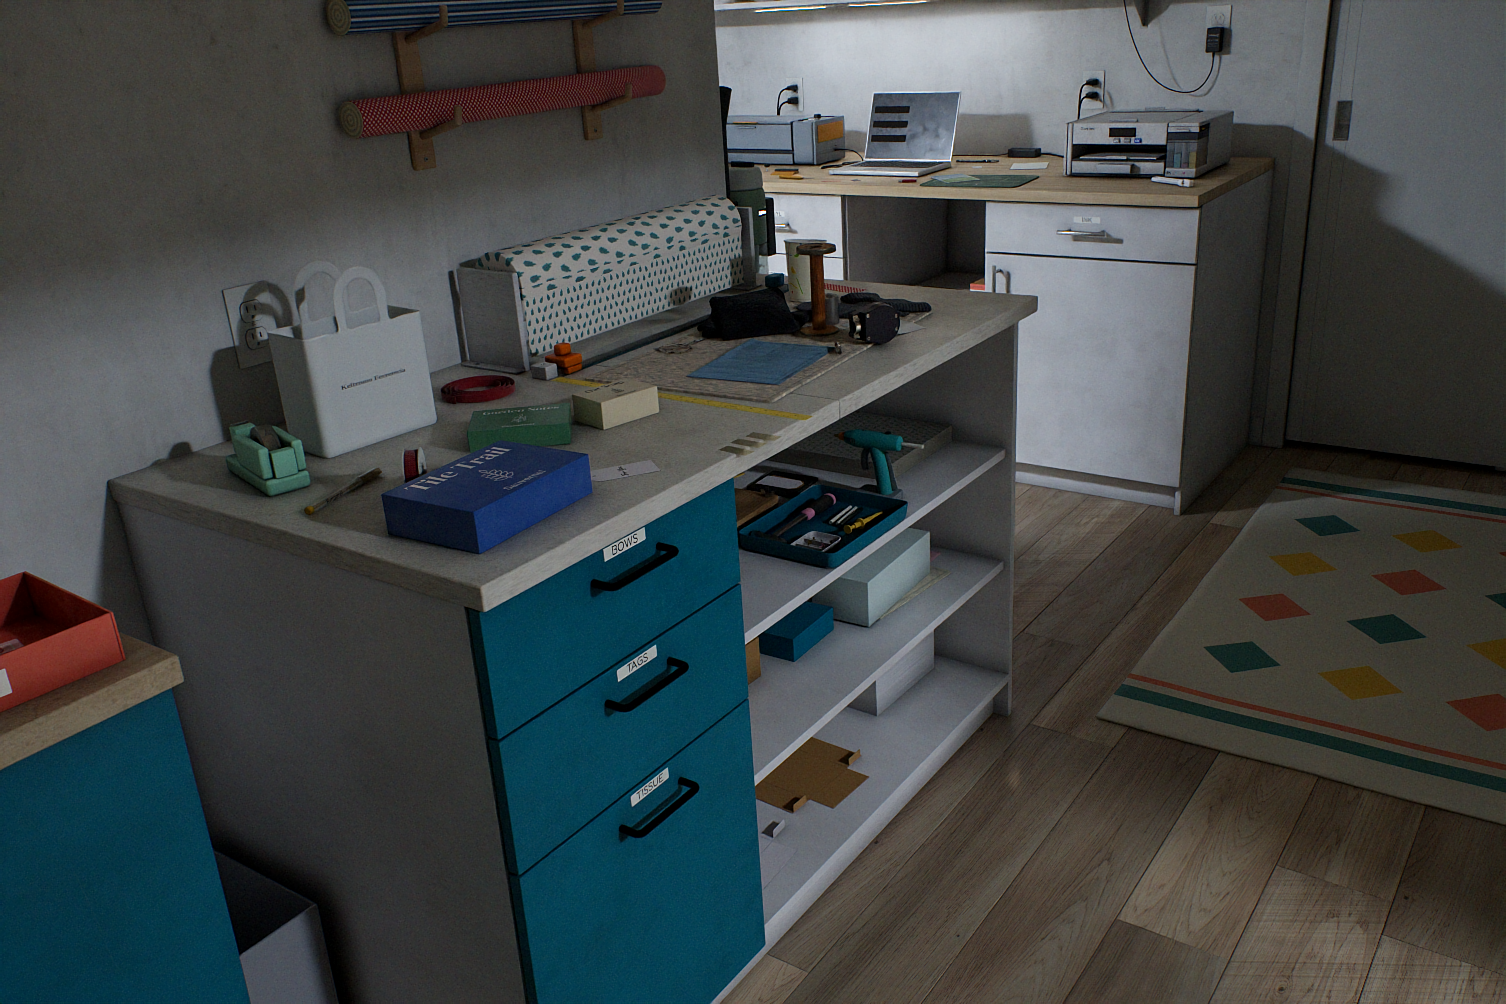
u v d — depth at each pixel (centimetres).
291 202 184.4
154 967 126.2
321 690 156.5
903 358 201.5
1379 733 255.4
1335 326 389.8
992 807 240.3
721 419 177.8
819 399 183.8
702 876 177.4
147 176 166.8
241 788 177.9
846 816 223.1
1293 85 372.5
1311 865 220.3
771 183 399.9
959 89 430.9
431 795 150.1
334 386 170.4
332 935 176.9
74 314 162.1
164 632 175.3
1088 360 361.1
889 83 444.8
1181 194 330.3
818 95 462.4
